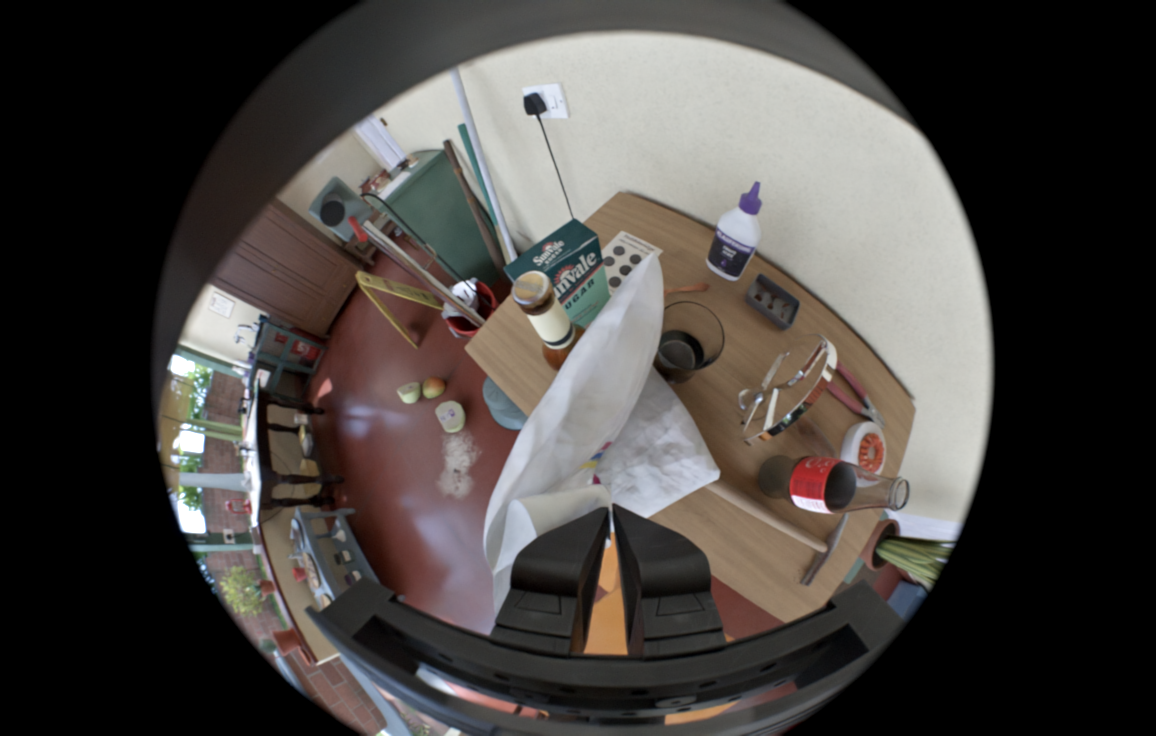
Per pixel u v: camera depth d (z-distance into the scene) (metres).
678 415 0.273
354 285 1.981
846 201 0.148
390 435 1.396
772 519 0.218
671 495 0.256
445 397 1.356
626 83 0.222
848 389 0.240
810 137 0.126
